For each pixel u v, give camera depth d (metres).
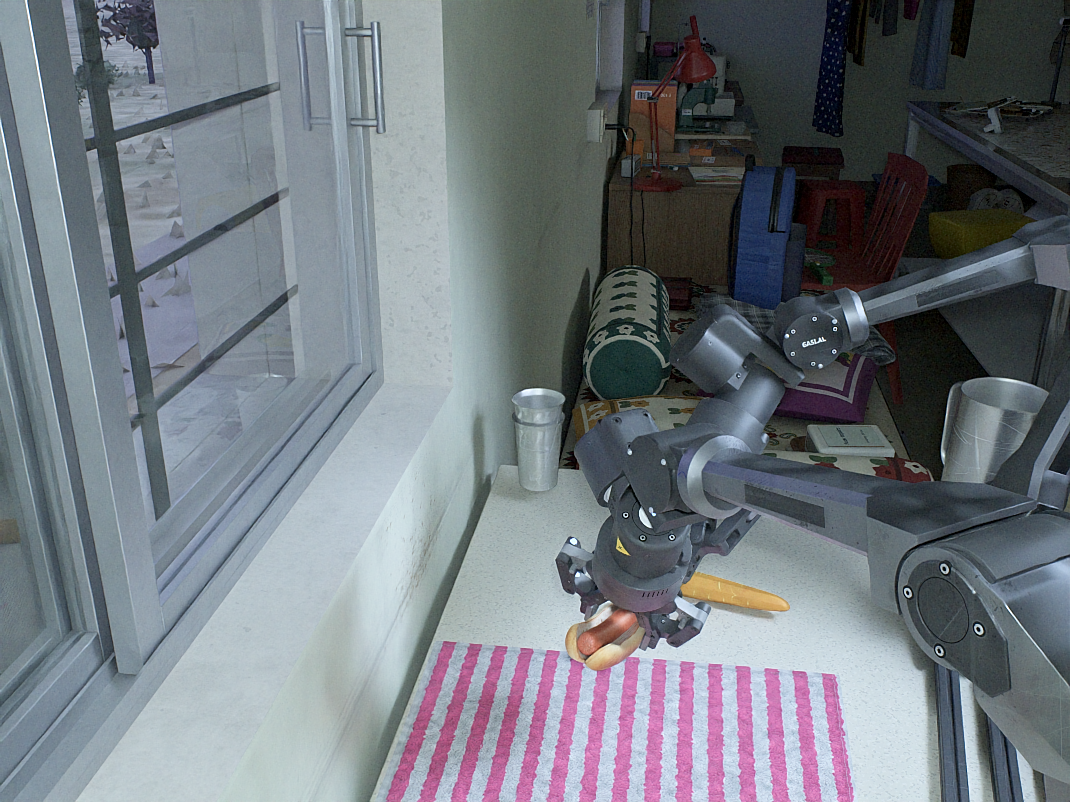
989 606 0.457
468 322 1.336
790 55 6.582
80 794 0.648
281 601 0.842
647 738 0.983
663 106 3.855
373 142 1.163
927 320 4.504
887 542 0.508
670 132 3.888
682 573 0.827
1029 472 1.019
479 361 1.427
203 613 0.807
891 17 6.115
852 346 0.973
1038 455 1.013
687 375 0.993
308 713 0.804
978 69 6.466
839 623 1.161
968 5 6.081
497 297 1.540
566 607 1.187
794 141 6.779
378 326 1.236
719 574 1.252
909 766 0.956
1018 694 0.453
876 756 0.967
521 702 1.029
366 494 1.010
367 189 1.162
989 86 6.494
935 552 0.481
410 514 1.090
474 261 1.352
